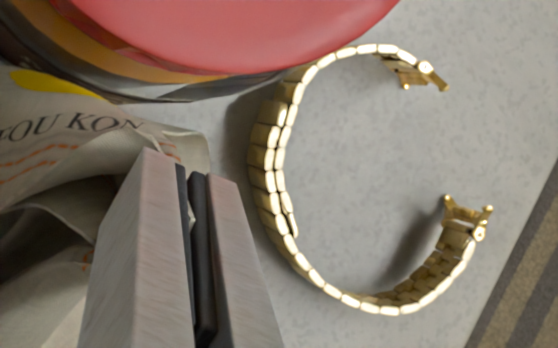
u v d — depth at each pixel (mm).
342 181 375
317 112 372
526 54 394
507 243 394
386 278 381
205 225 158
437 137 385
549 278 1443
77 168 177
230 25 221
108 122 198
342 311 377
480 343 1417
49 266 187
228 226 159
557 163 1439
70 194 184
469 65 387
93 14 213
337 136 374
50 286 188
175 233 150
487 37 389
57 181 180
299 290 372
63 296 190
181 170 166
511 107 393
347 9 228
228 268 150
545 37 396
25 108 214
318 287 374
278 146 368
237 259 153
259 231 367
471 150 389
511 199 394
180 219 154
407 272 383
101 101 213
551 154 398
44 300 192
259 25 223
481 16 388
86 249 185
